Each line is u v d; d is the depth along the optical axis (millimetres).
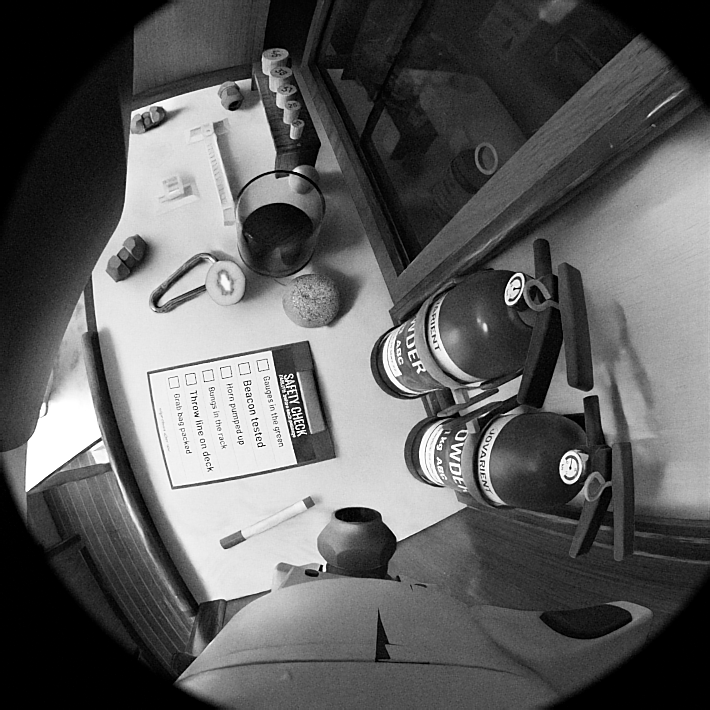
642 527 196
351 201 540
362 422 478
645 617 57
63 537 863
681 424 190
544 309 205
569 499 243
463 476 314
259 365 450
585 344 185
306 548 420
